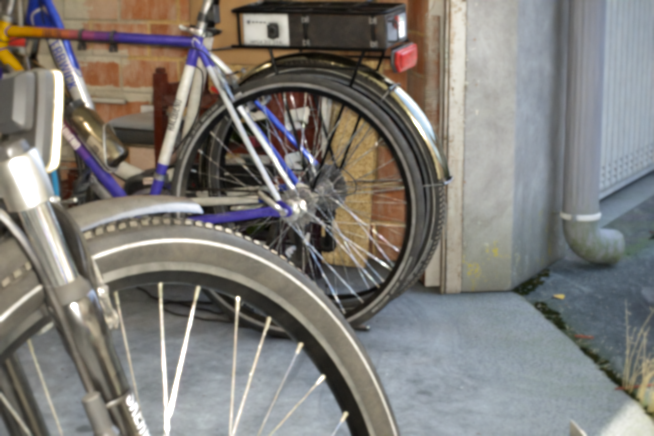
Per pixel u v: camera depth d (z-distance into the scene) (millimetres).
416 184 3064
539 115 3801
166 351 3116
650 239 4436
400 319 3406
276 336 3222
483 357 3067
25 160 949
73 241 1007
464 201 3639
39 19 3589
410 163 3062
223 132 3437
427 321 3386
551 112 3902
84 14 4503
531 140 3755
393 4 3203
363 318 3145
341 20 3125
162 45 3209
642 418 2644
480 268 3682
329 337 1307
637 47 5427
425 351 3116
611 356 3084
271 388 2838
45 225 967
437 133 3598
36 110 1044
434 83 3567
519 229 3728
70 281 981
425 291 3707
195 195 3576
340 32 3136
